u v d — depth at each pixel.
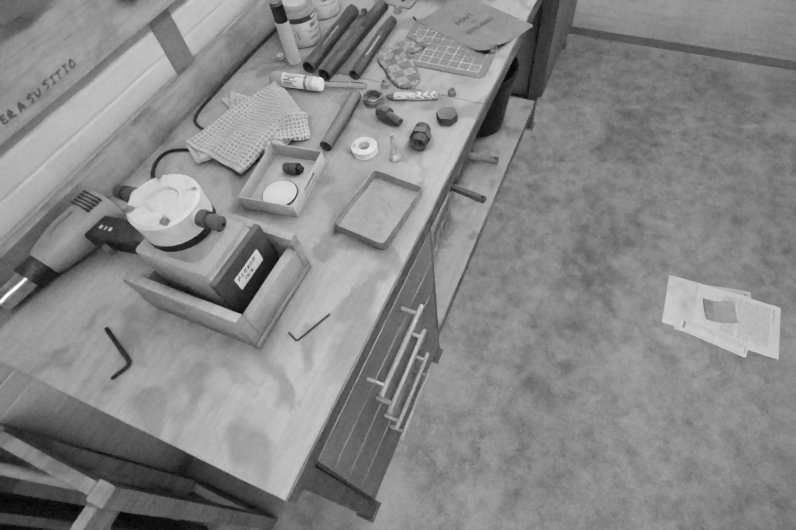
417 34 1.185
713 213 1.926
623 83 2.400
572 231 1.921
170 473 1.277
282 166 0.933
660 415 1.510
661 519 1.355
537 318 1.721
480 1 1.253
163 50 0.989
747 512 1.351
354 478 0.996
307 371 0.720
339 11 1.270
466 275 1.839
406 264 0.822
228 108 1.075
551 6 1.755
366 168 0.945
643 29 2.493
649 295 1.743
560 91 2.397
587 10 2.523
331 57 1.106
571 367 1.614
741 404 1.513
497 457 1.472
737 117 2.217
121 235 0.813
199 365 0.736
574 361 1.625
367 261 0.823
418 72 1.104
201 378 0.724
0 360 0.763
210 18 1.077
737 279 1.756
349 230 0.836
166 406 0.704
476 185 1.867
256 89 1.107
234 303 0.698
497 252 1.888
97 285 0.831
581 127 2.246
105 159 0.913
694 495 1.382
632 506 1.377
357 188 0.917
